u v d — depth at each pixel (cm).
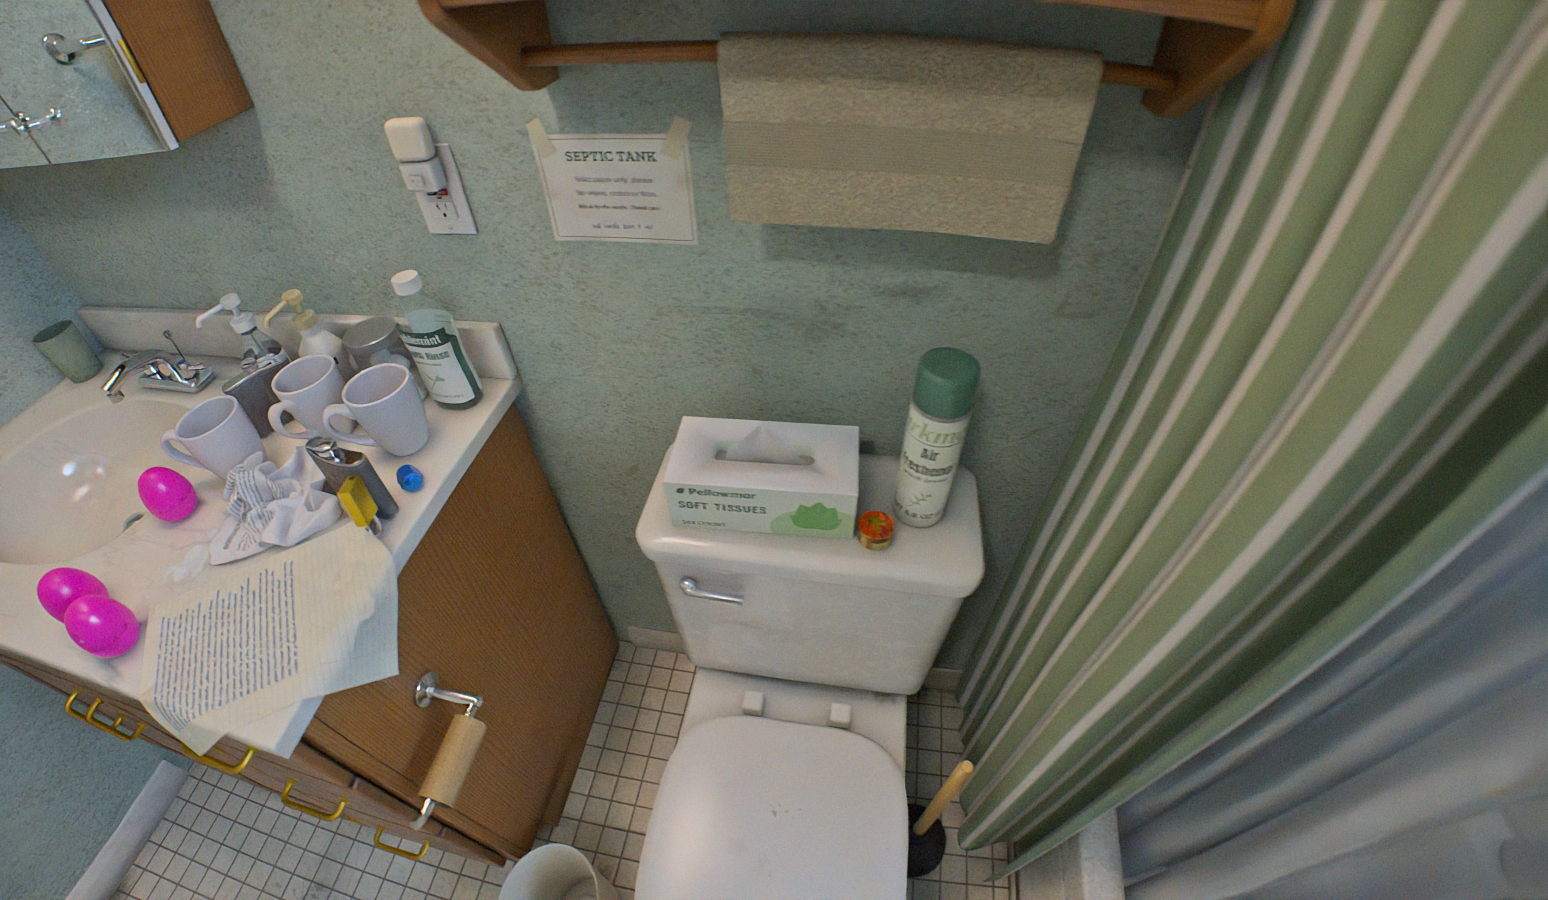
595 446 97.4
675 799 82.9
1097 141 54.7
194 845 107.1
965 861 110.8
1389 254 27.9
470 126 62.9
